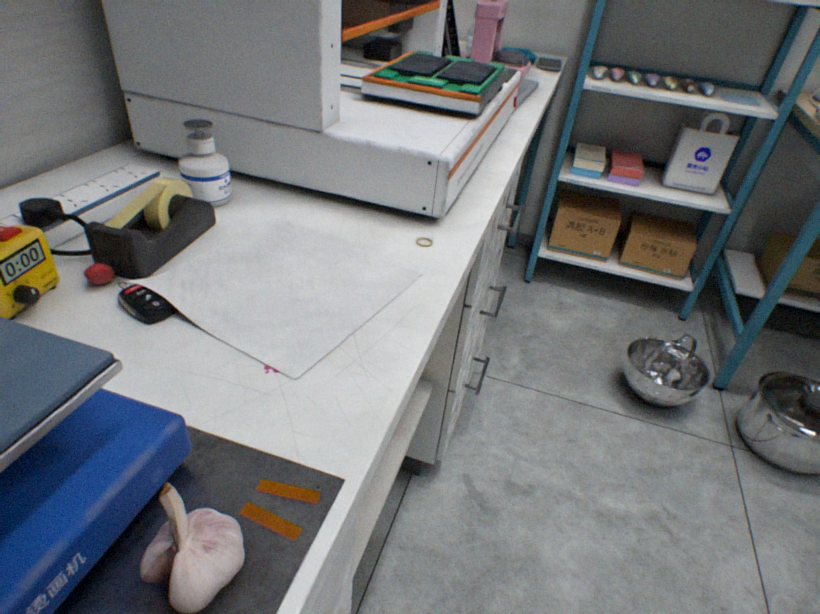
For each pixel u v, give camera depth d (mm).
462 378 1200
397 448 981
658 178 1901
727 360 1628
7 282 489
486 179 898
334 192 761
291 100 705
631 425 1523
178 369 473
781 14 1656
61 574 292
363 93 877
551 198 1881
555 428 1487
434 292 609
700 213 2040
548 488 1324
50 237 599
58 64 750
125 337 501
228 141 770
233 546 314
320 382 476
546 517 1258
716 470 1420
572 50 1880
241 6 659
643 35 1793
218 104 742
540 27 1873
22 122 723
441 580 1115
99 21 794
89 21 779
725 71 1777
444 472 1334
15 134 718
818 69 1700
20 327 327
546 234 2137
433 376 1121
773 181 1906
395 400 467
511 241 2291
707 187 1801
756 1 1658
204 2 671
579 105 1967
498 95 960
